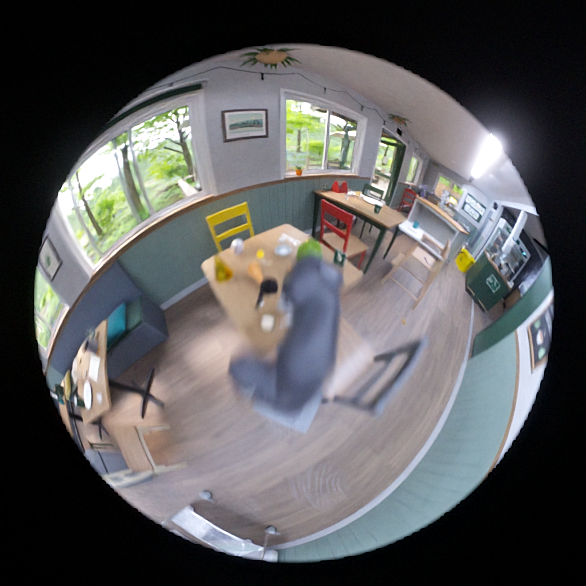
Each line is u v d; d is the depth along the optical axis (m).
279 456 0.796
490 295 1.276
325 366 0.163
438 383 1.035
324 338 0.184
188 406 0.956
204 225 1.243
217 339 1.339
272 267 0.811
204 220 1.207
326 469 0.719
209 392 1.058
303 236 0.990
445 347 1.256
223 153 0.828
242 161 0.989
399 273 1.911
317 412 1.014
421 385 1.059
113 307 0.870
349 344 0.879
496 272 1.029
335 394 0.717
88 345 0.338
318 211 2.079
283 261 0.839
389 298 1.649
